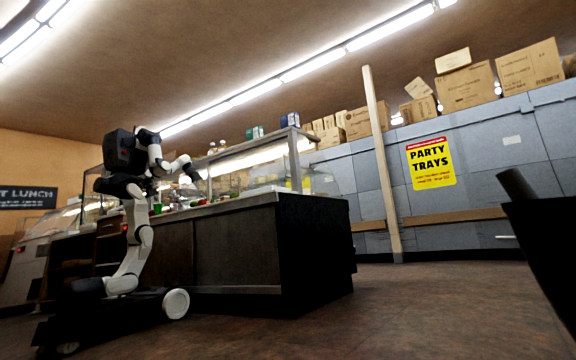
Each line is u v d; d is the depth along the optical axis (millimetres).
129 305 1962
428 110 4875
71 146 7040
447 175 4302
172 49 4254
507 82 4204
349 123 5360
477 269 3165
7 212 6116
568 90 3774
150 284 2652
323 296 2138
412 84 5321
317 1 3650
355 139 5252
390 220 4514
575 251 681
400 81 5790
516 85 4146
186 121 6504
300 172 2186
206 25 3861
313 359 1197
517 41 5002
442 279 2719
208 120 6677
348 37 4356
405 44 4663
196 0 3474
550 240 705
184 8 3571
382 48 4699
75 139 7080
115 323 1896
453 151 4302
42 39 4003
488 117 4122
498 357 1164
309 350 1293
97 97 5343
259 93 5692
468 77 4634
